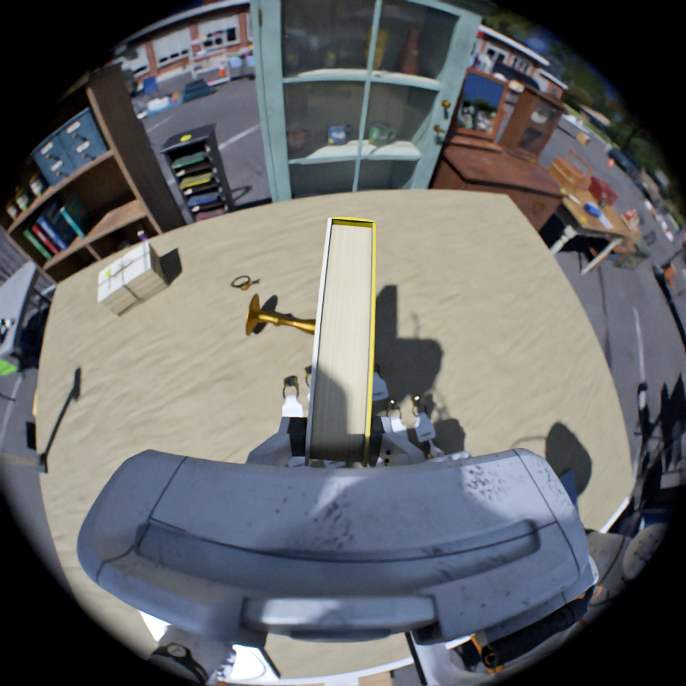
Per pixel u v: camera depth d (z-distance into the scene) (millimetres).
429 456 467
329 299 148
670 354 1696
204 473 88
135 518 60
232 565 56
